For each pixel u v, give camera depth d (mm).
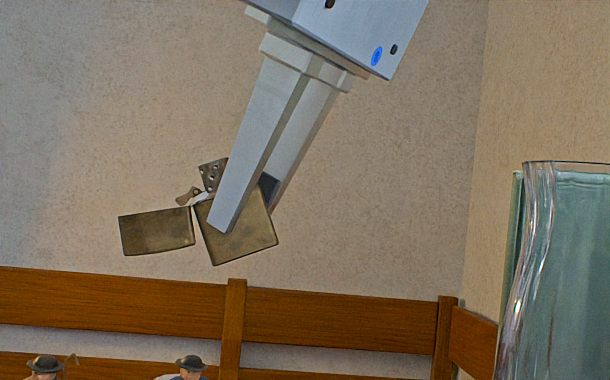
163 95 1572
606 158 1054
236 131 1593
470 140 1660
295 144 381
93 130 1555
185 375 832
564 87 1218
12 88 1533
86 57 1551
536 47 1355
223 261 368
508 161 1443
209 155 1587
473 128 1661
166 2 1570
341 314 1588
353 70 394
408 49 1639
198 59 1581
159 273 1577
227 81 1589
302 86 342
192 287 1547
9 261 1537
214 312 1553
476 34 1658
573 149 1162
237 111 1593
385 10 360
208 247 367
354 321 1592
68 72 1547
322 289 1622
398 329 1604
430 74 1646
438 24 1647
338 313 1587
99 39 1554
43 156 1543
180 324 1544
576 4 1202
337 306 1586
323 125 1617
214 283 1562
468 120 1659
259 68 1597
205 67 1583
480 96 1657
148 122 1569
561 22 1254
